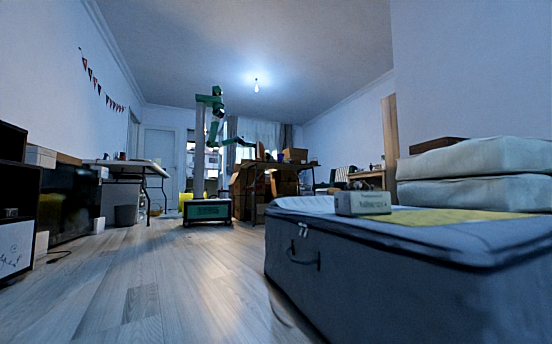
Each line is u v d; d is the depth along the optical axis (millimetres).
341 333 410
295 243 604
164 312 602
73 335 507
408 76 1766
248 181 2717
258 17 2466
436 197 894
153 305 641
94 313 601
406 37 1794
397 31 1863
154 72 3549
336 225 443
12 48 1375
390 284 322
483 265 225
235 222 2502
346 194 485
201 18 2471
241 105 4908
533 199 673
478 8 1402
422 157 965
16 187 863
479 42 1390
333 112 5154
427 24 1660
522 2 1235
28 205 873
